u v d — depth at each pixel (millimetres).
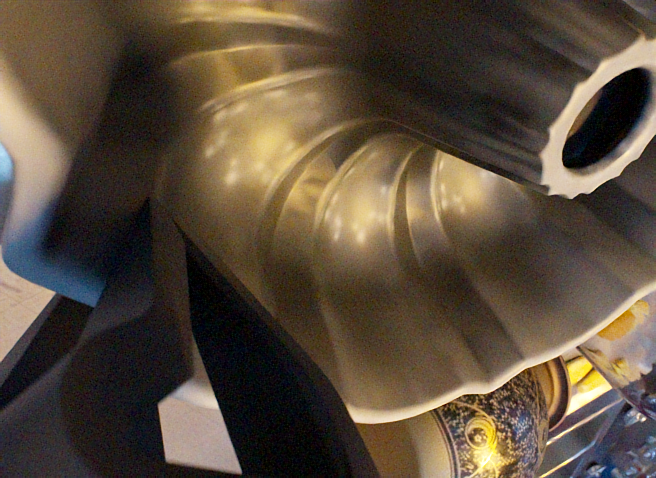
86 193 88
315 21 142
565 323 205
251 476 50
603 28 96
